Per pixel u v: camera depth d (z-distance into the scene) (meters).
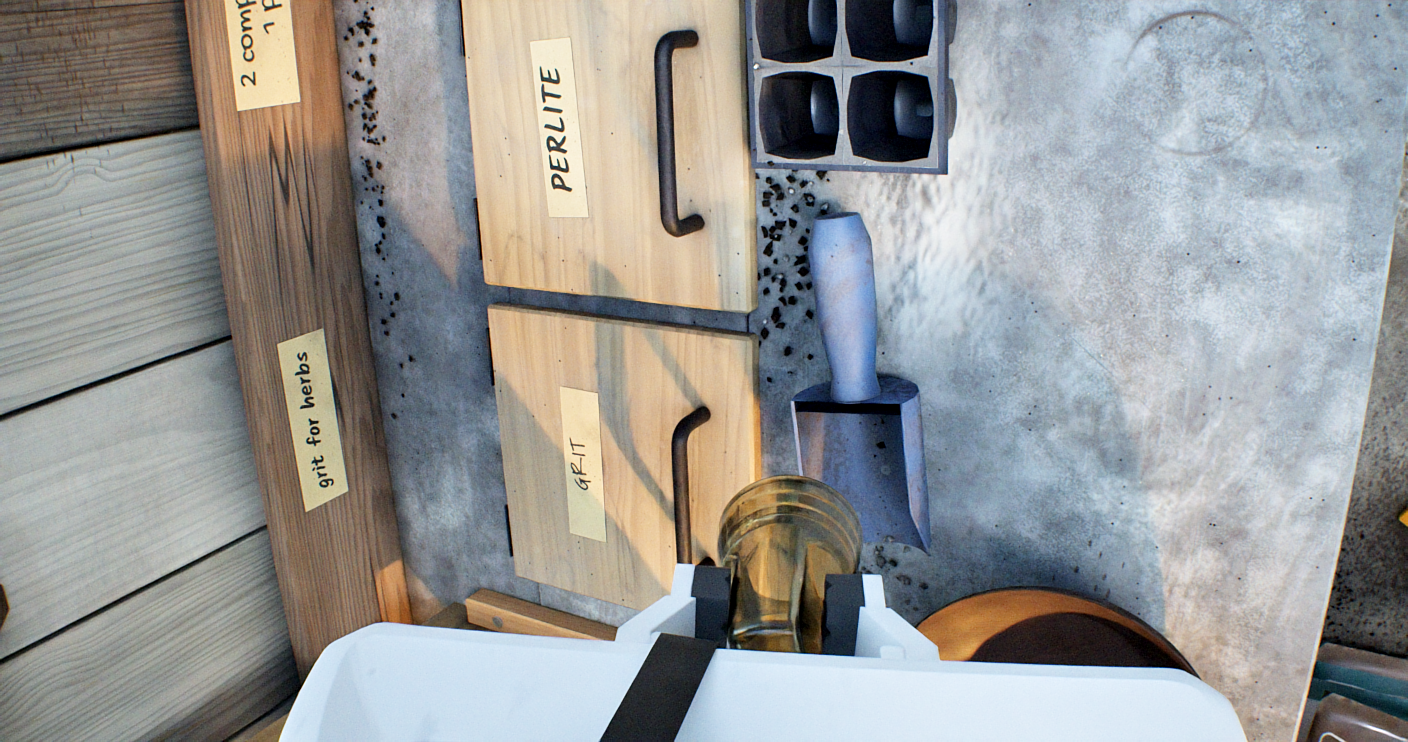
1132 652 0.551
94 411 0.622
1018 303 0.527
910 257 0.547
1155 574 0.534
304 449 0.723
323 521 0.747
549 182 0.626
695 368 0.617
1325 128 0.434
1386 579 1.270
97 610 0.645
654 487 0.659
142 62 0.614
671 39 0.532
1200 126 0.460
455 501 0.770
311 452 0.729
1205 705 0.224
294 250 0.693
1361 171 0.432
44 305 0.584
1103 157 0.485
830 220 0.518
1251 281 0.469
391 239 0.722
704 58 0.554
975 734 0.217
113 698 0.654
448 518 0.780
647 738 0.205
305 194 0.693
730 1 0.537
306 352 0.714
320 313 0.720
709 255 0.589
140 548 0.662
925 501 0.553
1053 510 0.551
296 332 0.704
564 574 0.720
